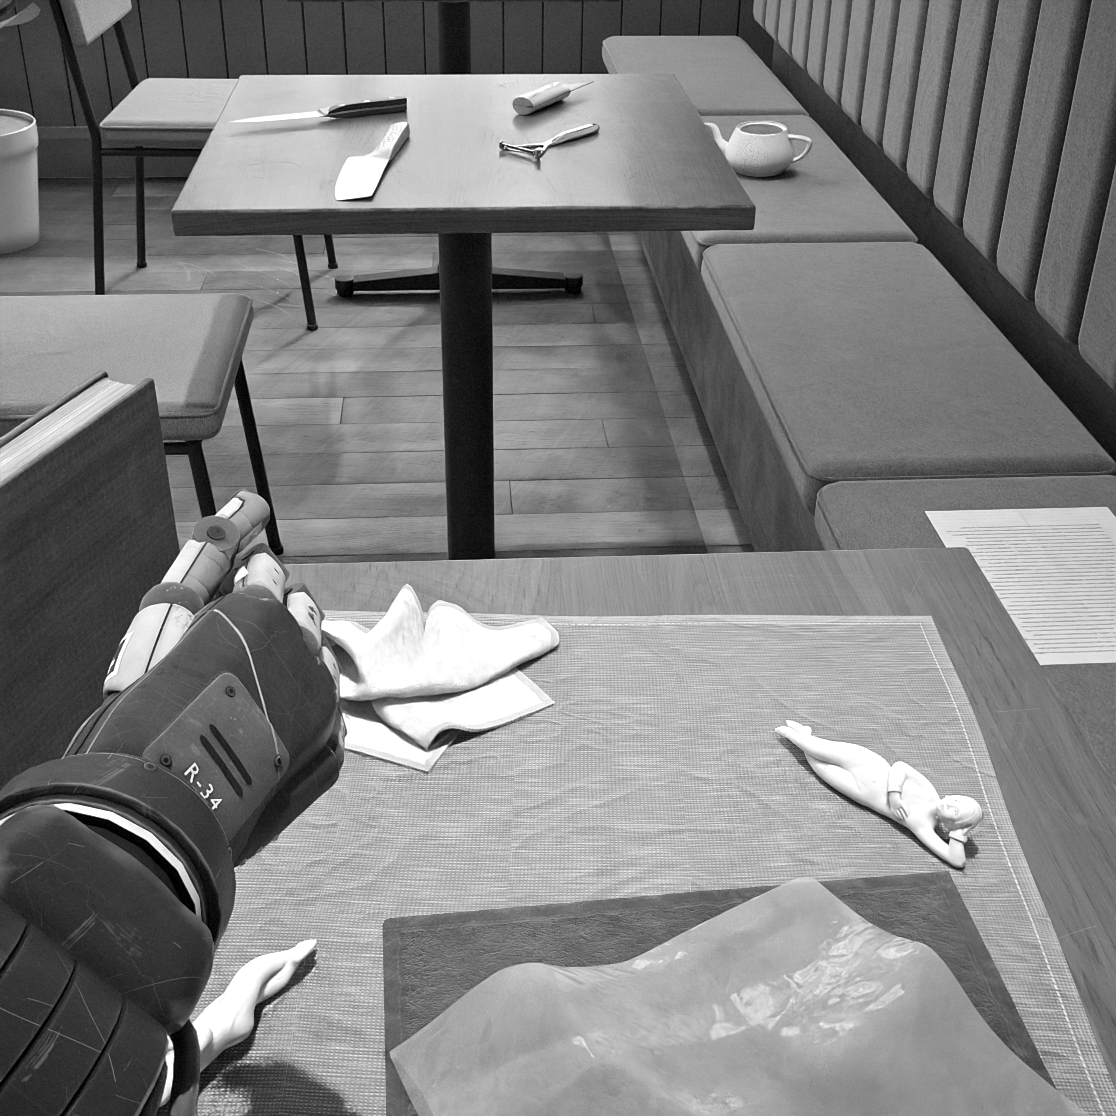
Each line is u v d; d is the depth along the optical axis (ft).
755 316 6.901
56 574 2.082
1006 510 5.275
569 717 2.619
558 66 13.656
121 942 1.017
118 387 2.240
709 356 8.591
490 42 13.500
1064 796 2.457
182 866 1.110
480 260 6.324
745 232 7.979
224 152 5.796
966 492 5.393
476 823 2.373
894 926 2.168
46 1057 0.892
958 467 5.615
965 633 2.881
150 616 1.336
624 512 8.314
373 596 2.972
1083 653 4.490
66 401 2.172
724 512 8.328
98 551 2.173
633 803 2.418
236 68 13.461
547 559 3.107
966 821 2.275
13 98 13.459
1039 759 2.542
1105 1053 1.991
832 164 9.148
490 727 2.577
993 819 2.398
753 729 2.595
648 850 2.320
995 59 7.004
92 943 1.007
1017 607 4.713
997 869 2.295
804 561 3.113
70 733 2.184
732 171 5.654
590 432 9.207
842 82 9.831
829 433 5.810
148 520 2.290
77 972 0.962
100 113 13.585
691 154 5.856
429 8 13.305
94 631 2.199
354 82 6.855
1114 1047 2.001
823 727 2.603
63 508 2.071
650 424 9.319
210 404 6.008
